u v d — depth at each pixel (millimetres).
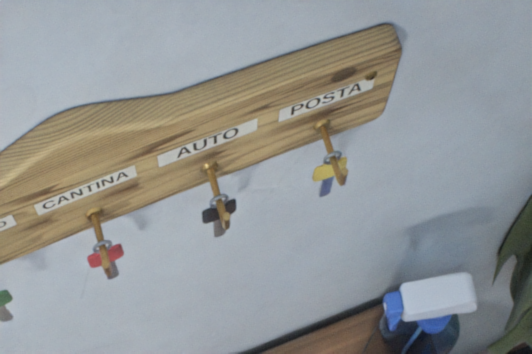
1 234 483
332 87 468
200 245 664
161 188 507
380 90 491
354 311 1043
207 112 446
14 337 694
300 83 452
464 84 566
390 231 807
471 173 739
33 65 384
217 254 695
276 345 1052
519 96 617
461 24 488
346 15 439
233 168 518
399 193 720
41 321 684
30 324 681
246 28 420
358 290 960
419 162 671
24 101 407
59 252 580
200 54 427
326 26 443
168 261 670
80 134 422
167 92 448
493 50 533
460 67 540
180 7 385
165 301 753
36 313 665
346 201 692
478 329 1530
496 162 736
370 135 591
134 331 797
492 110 624
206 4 390
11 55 371
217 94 446
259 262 751
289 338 1045
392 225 792
